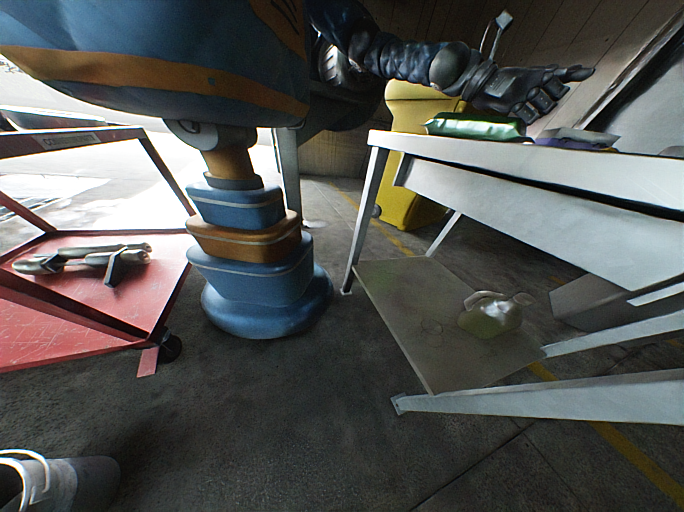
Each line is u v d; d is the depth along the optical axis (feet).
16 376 1.809
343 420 1.883
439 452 1.785
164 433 1.634
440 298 2.377
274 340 2.473
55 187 5.273
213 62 0.669
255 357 2.263
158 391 1.866
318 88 2.974
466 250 5.673
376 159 1.537
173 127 1.077
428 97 3.907
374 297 2.222
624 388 0.529
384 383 2.225
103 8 0.539
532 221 0.798
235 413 1.810
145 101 0.793
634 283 0.588
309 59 1.165
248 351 2.309
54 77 0.709
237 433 1.698
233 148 1.243
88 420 1.634
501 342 1.935
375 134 1.398
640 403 0.508
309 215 6.215
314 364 2.292
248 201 1.381
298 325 2.430
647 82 5.047
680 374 0.470
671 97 4.792
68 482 1.107
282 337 2.524
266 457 1.602
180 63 0.648
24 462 1.059
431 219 6.807
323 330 2.701
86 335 1.688
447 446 1.829
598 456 1.933
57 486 1.051
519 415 0.822
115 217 4.424
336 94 3.098
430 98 3.891
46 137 1.193
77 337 1.664
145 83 0.692
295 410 1.895
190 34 0.599
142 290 2.172
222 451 1.595
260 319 2.159
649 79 5.014
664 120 4.929
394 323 1.944
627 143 5.495
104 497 1.266
